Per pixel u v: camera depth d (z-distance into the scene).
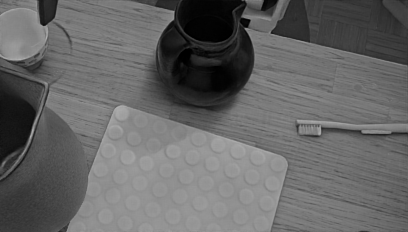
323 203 0.651
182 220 0.641
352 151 0.673
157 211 0.644
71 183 0.533
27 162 0.430
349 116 0.689
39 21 0.597
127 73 0.709
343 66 0.712
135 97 0.698
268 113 0.690
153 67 0.712
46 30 0.655
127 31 0.730
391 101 0.696
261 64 0.713
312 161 0.669
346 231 0.640
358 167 0.666
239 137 0.679
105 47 0.722
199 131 0.678
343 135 0.680
